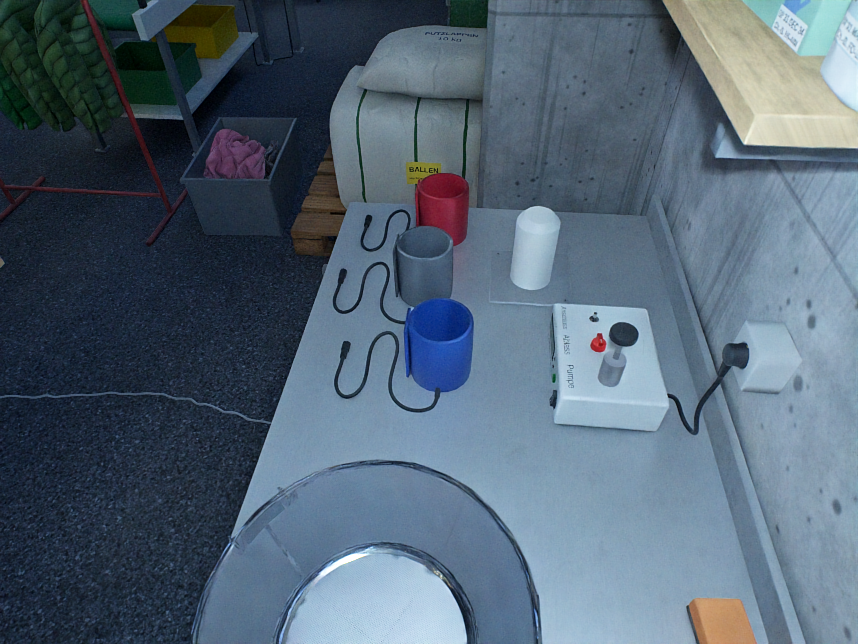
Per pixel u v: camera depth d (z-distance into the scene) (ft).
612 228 4.421
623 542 2.694
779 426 2.613
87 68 7.902
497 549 2.315
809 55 1.411
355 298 3.905
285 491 2.394
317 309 3.834
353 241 4.353
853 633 2.056
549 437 3.103
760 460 2.760
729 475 2.822
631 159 5.158
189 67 11.263
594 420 3.061
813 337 2.398
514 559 2.229
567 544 2.690
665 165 4.494
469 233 4.404
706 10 1.658
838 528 2.167
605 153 5.142
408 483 2.517
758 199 2.951
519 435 3.115
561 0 4.306
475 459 3.014
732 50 1.447
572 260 4.157
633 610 2.485
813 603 2.291
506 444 3.076
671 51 4.480
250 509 2.836
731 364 2.614
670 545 2.682
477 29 7.722
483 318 3.751
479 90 7.296
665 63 4.547
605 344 3.140
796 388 2.497
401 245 3.721
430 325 3.398
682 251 3.991
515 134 5.102
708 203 3.593
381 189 8.242
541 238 3.596
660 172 4.608
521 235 3.653
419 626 2.404
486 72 4.787
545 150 5.182
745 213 3.084
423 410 3.216
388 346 3.589
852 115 1.192
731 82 1.337
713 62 1.454
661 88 4.688
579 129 5.007
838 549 2.160
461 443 3.084
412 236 3.782
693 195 3.856
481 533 2.382
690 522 2.759
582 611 2.484
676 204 4.179
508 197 5.574
